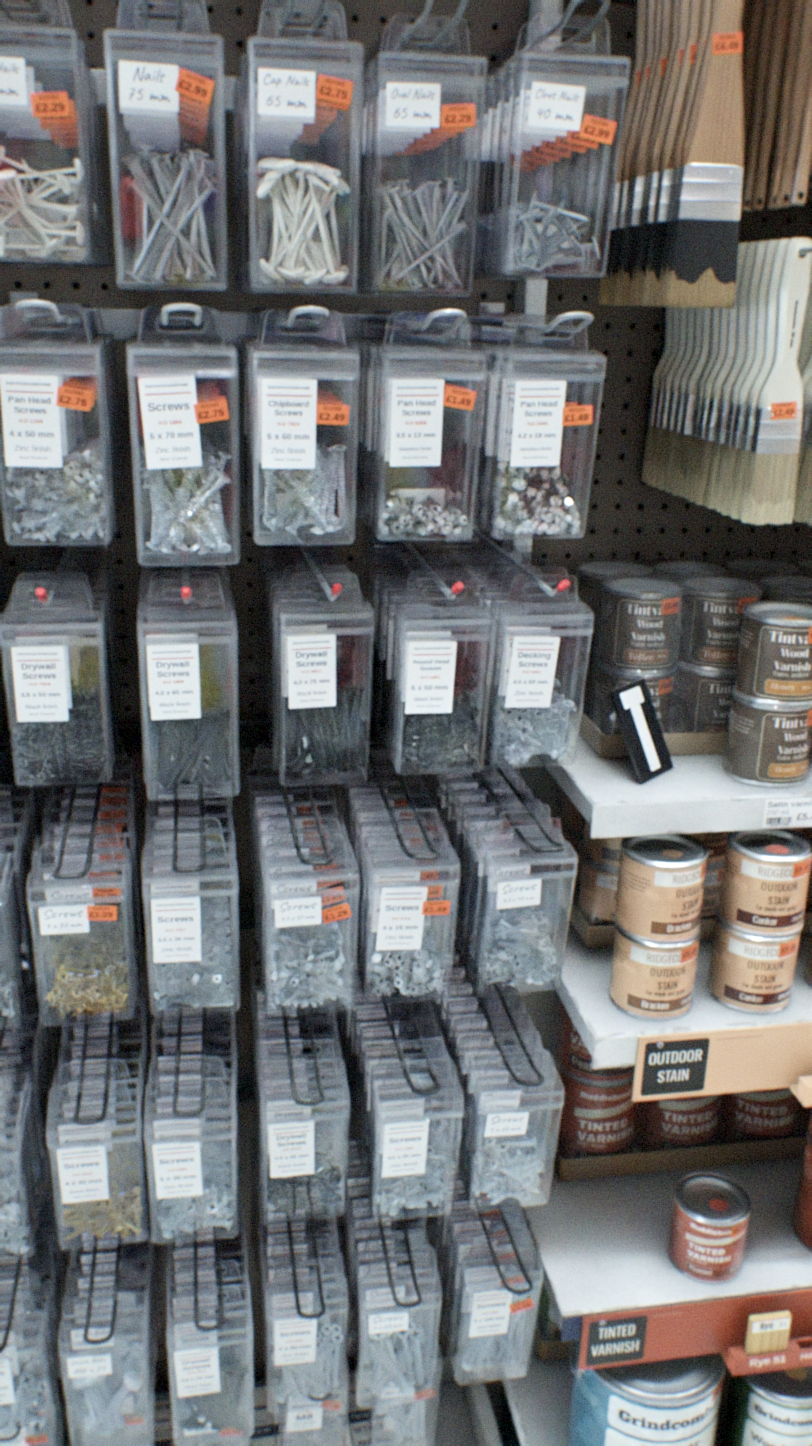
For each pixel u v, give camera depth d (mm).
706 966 1188
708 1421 1257
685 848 1094
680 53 933
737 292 1031
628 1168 1387
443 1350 1582
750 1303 1227
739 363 1035
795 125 942
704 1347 1236
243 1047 1383
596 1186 1372
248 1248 1476
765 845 1104
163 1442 1421
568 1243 1288
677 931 1068
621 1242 1291
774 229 1184
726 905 1105
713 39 879
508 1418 1582
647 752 1107
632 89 1031
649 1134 1411
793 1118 1417
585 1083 1353
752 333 1011
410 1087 973
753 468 993
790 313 954
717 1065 1096
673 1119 1387
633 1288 1231
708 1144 1409
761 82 990
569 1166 1372
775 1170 1404
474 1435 1524
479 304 1160
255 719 1257
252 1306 1506
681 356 1150
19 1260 1079
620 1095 1358
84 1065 1002
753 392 991
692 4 909
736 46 883
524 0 1081
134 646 1211
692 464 1113
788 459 992
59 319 781
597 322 1184
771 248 973
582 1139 1378
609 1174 1385
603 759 1152
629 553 1267
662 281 954
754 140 1007
